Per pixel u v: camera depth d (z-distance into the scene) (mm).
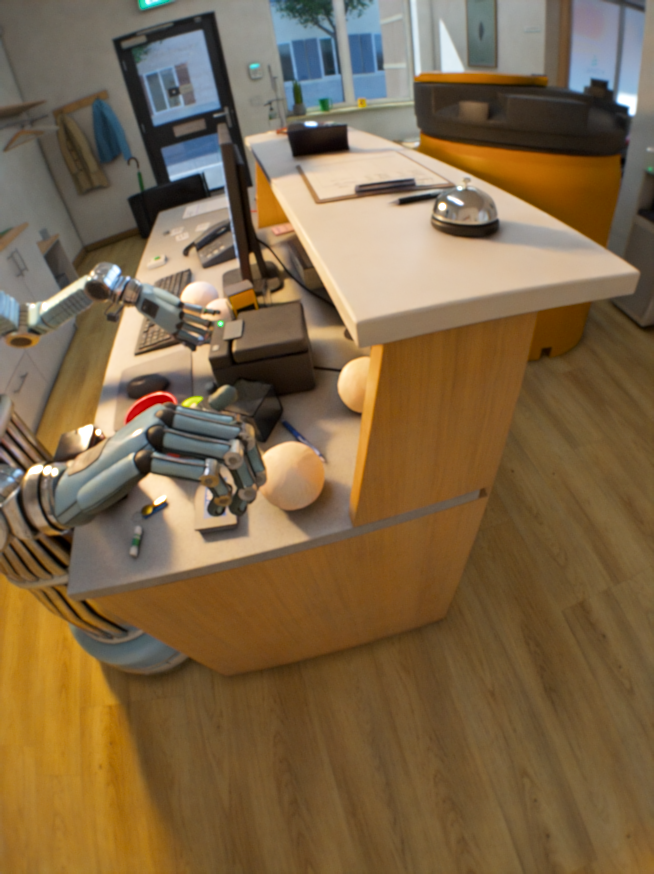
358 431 742
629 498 1340
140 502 695
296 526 629
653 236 1663
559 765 834
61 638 1244
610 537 1257
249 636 883
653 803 687
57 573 759
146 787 907
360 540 651
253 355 744
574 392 1728
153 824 831
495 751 899
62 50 2489
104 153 3295
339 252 439
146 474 283
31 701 1081
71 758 957
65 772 924
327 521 629
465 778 865
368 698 1055
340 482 674
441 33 3025
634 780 748
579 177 1231
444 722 979
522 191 1312
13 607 1334
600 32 3257
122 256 3701
